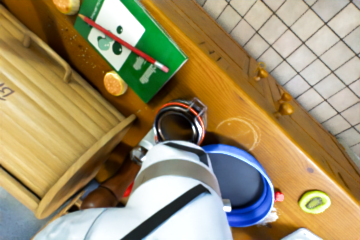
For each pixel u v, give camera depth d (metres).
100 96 0.352
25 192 0.282
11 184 0.282
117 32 0.281
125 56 0.295
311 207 0.310
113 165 0.461
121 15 0.267
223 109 0.294
